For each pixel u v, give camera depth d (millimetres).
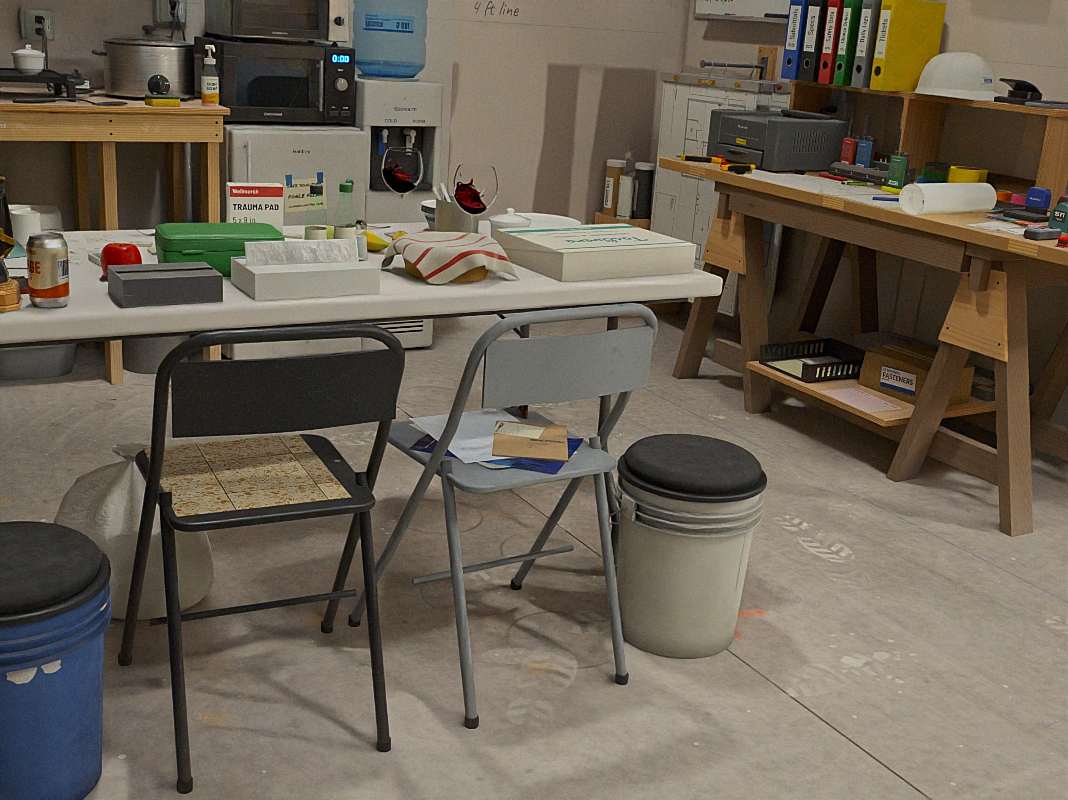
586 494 3450
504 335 5057
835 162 4297
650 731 2328
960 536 3342
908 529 3365
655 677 2520
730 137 4416
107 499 2534
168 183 4508
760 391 4278
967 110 4198
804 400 4161
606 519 2468
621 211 5355
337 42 4704
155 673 2406
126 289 2139
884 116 4523
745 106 4737
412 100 4424
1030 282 3420
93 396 3971
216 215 4104
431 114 4476
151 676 2394
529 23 5081
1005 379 3328
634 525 2563
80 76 3946
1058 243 3112
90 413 3814
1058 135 3720
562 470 2335
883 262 4594
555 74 5211
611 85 5363
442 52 4927
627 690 2464
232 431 1918
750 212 4089
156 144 4482
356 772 2143
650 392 4429
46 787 1946
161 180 4528
